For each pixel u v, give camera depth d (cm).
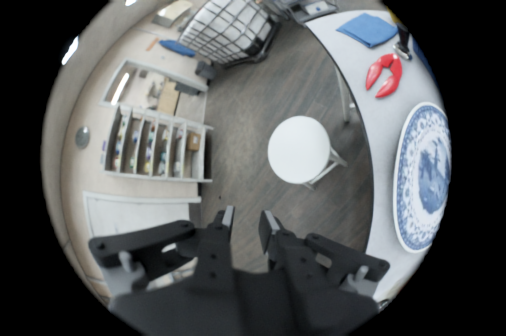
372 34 8.6
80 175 63.6
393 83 9.0
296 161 53.8
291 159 55.6
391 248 6.9
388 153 12.0
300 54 111.9
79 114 59.5
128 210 119.1
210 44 137.1
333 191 82.5
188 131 216.4
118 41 83.2
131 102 356.7
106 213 89.3
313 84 101.8
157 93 431.0
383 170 12.5
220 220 8.2
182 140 172.6
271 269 5.2
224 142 185.8
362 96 15.5
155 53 161.6
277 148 61.3
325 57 90.5
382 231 10.0
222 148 187.3
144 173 150.1
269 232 7.2
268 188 125.3
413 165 7.0
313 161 48.3
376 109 13.6
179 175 164.5
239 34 112.6
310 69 103.7
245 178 148.4
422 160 5.3
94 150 88.6
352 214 67.6
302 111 109.2
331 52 19.3
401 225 6.4
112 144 108.8
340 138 83.3
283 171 57.4
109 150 97.9
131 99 355.5
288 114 119.6
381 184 12.4
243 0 80.1
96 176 88.0
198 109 279.3
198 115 272.2
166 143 162.3
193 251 5.3
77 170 59.5
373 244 10.5
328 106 91.5
